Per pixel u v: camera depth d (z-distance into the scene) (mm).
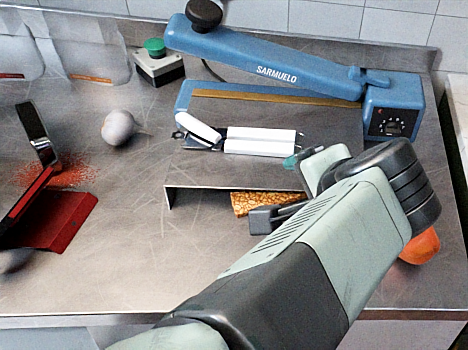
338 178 394
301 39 1014
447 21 1022
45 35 973
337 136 840
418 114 870
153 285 684
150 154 830
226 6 963
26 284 661
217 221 764
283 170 772
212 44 756
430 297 736
